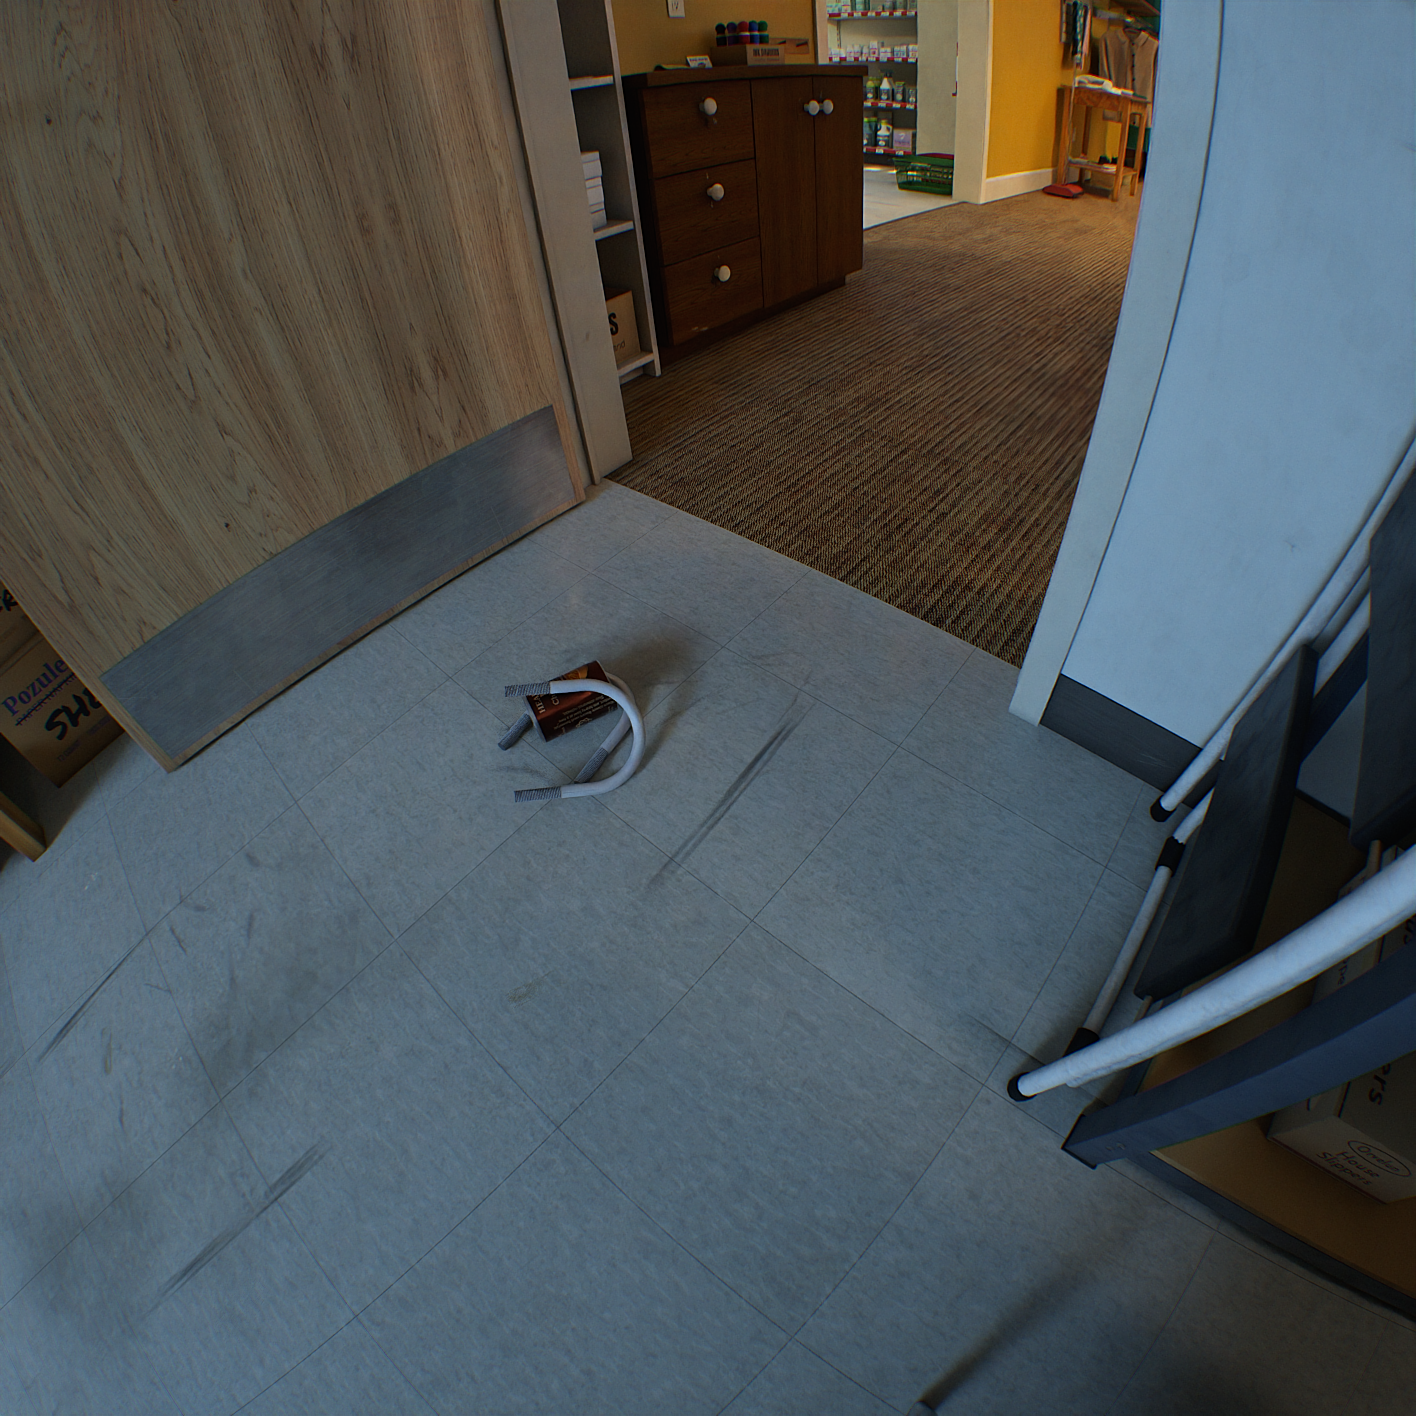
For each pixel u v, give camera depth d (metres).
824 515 1.236
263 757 0.970
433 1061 0.663
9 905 0.799
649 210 1.408
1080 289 2.147
